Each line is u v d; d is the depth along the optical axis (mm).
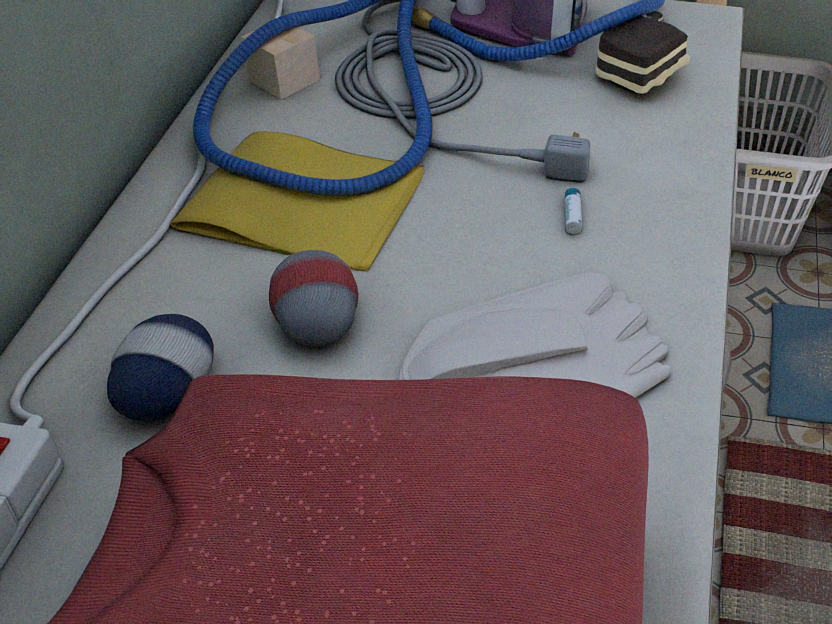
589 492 592
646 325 871
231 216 926
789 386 1902
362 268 906
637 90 1095
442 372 794
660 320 876
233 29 1187
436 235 942
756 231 2216
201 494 617
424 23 1186
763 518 1691
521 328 828
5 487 684
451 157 1027
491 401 640
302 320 807
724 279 915
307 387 669
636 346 835
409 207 969
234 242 924
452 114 1080
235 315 861
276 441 632
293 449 627
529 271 913
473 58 1146
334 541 584
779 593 1596
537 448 608
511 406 635
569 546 567
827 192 2327
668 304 890
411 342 847
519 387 648
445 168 1014
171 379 758
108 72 940
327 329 812
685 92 1126
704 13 1250
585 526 577
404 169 985
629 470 615
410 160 991
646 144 1055
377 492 600
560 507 581
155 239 916
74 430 770
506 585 547
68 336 832
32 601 671
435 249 929
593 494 592
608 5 1255
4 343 839
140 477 649
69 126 890
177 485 627
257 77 1095
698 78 1147
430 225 952
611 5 1256
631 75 1092
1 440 707
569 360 823
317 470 616
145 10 990
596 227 959
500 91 1113
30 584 680
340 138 1042
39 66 838
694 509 741
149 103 1020
